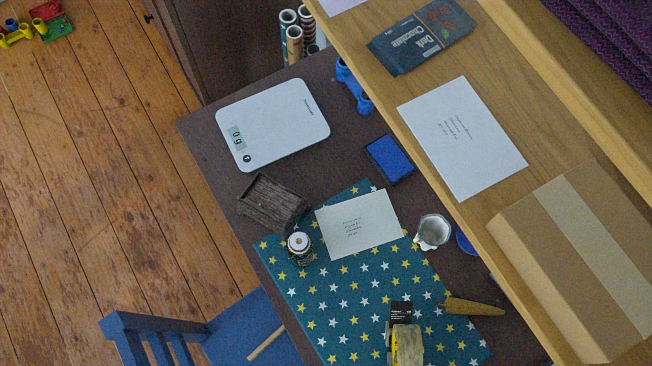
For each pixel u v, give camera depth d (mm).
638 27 350
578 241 620
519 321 1046
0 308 1781
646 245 620
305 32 1407
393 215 1118
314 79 1238
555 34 399
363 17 804
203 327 1295
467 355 1021
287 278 1070
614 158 383
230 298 1803
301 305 1051
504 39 793
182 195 1934
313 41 1455
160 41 2172
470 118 742
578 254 615
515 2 410
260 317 1339
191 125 1191
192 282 1821
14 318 1770
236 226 1108
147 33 2185
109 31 2186
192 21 1340
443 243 1022
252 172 1152
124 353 837
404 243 1099
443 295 1062
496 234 667
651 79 362
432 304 1055
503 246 665
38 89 2084
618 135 370
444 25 786
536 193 641
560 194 641
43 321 1768
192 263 1844
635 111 376
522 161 719
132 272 1830
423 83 764
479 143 728
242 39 1508
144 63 2133
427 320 1044
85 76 2109
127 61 2136
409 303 990
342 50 785
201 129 1188
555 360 643
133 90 2088
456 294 1063
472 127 737
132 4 2237
